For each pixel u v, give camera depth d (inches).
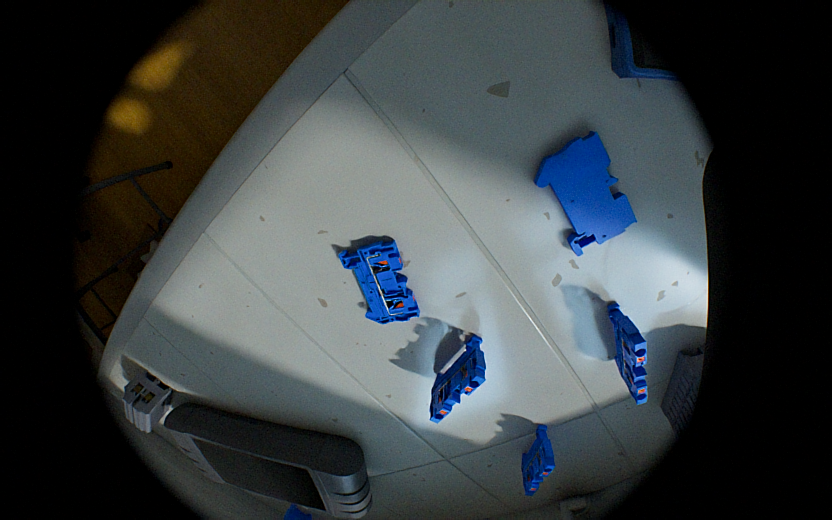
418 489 11.78
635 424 8.20
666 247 5.69
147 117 39.80
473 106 5.21
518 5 4.34
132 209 48.25
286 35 32.56
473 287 6.88
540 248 6.20
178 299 8.82
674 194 5.20
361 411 9.71
